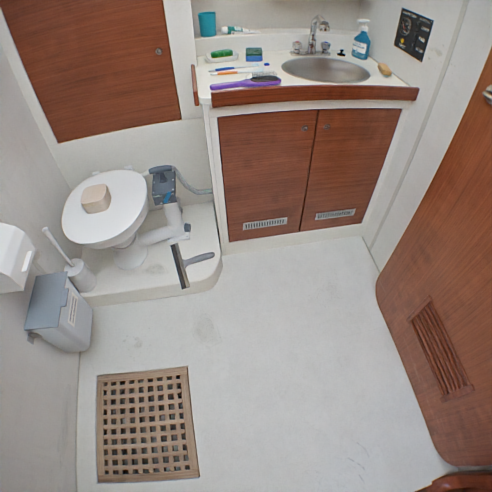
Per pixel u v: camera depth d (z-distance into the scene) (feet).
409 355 3.518
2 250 2.162
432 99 2.741
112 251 4.545
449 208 2.525
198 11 3.642
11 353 2.434
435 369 2.954
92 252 4.539
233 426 3.335
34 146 3.321
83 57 2.898
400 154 3.586
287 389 3.606
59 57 2.811
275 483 2.912
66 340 3.062
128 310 4.303
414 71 2.902
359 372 3.698
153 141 4.046
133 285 4.167
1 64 2.516
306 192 4.078
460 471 2.645
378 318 4.163
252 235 4.612
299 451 3.132
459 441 2.535
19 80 2.861
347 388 3.578
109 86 3.268
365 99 2.951
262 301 4.387
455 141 2.266
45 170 3.595
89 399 3.478
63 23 2.526
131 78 3.258
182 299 4.419
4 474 1.819
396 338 3.815
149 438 3.224
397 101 3.089
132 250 4.240
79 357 3.818
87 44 2.793
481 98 1.857
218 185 3.717
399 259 3.538
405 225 3.768
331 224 4.733
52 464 2.525
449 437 2.707
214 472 2.997
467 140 2.125
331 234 4.950
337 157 3.660
